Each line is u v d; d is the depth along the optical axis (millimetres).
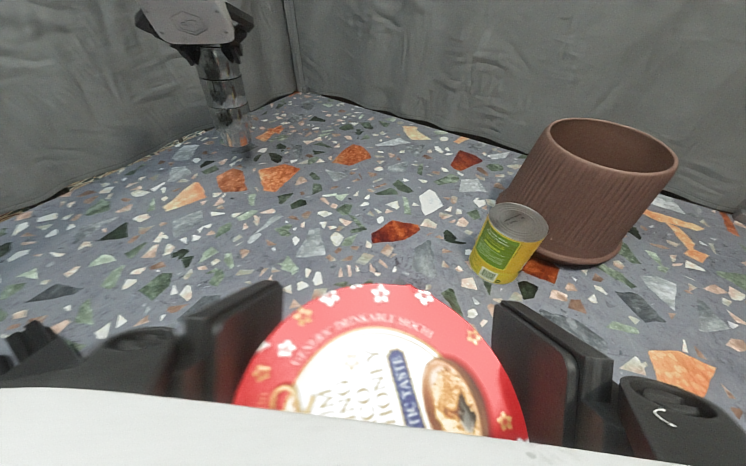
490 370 70
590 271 442
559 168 374
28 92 490
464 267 446
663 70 493
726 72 449
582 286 423
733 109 472
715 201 542
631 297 410
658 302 405
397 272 439
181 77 674
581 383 52
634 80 515
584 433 50
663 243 485
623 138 426
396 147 707
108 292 410
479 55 631
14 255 457
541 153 400
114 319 381
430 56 695
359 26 744
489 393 68
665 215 536
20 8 441
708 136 507
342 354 71
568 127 446
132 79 598
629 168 431
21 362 308
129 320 380
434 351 72
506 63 620
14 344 327
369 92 834
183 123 724
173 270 438
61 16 478
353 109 866
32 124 511
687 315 391
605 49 509
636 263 454
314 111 854
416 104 788
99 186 587
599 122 433
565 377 53
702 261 458
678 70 483
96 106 560
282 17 819
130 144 634
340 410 66
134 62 592
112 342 52
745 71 439
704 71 464
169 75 655
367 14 706
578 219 384
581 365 52
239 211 535
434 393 68
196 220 517
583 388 51
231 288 416
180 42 400
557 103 595
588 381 51
